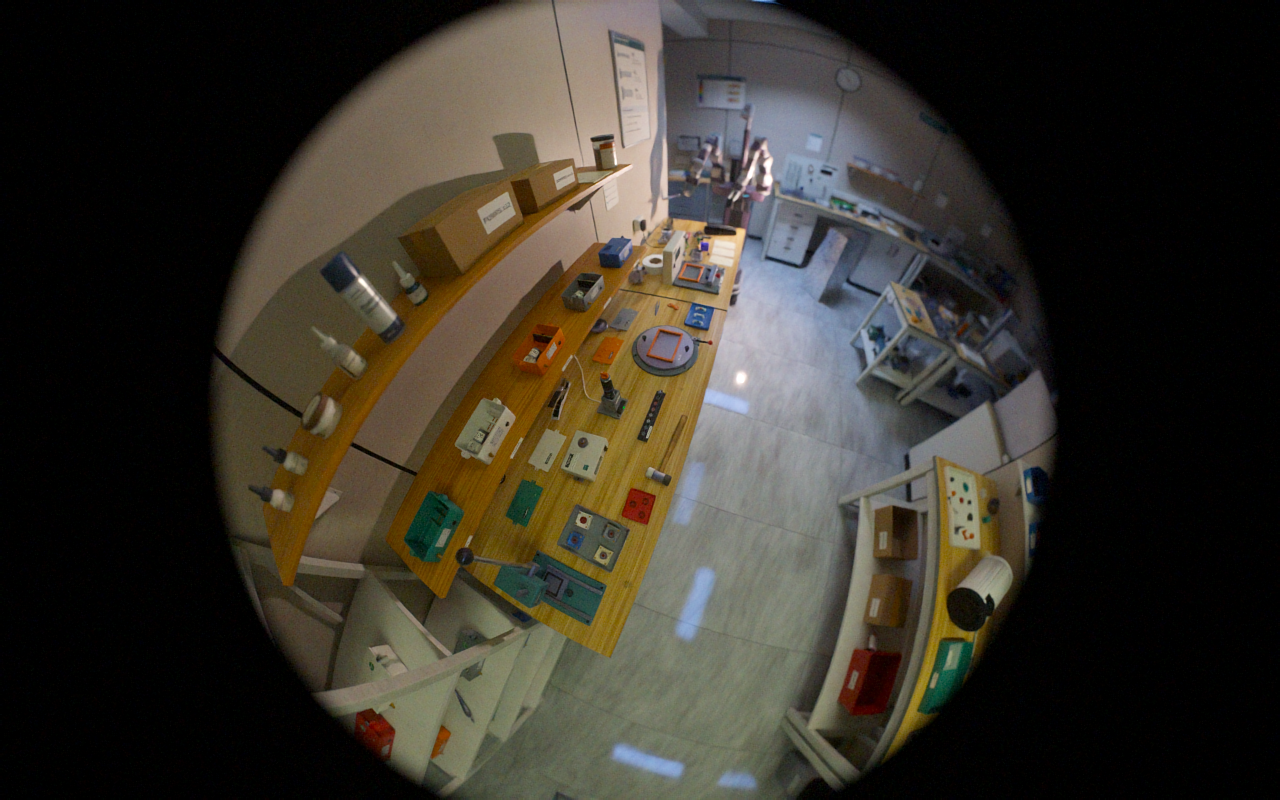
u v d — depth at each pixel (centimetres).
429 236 33.6
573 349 76.7
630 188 122.8
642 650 122.3
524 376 73.5
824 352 215.1
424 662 33.6
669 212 299.9
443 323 58.0
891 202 185.7
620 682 112.7
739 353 221.3
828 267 216.3
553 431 96.7
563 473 89.2
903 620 75.9
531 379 72.6
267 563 17.7
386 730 20.3
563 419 99.8
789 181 220.8
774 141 202.7
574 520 80.6
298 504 20.4
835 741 67.5
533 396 69.5
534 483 87.2
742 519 155.5
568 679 114.3
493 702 51.9
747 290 265.3
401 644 35.0
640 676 114.0
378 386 29.7
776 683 101.1
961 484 66.4
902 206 180.2
